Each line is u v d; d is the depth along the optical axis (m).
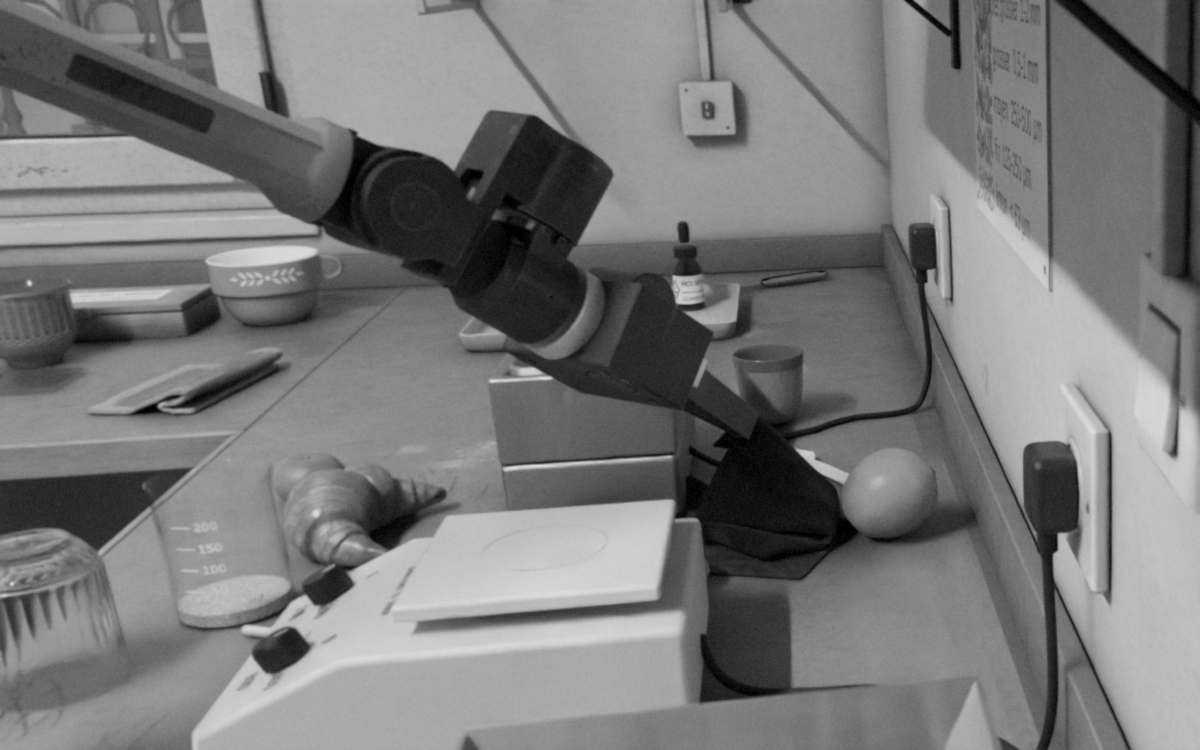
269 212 1.873
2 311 1.481
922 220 1.557
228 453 1.258
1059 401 0.799
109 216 1.845
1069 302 0.749
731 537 1.030
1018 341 0.933
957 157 1.196
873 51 1.957
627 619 0.765
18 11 0.633
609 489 1.074
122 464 1.304
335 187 0.745
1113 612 0.693
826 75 1.954
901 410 1.358
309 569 1.016
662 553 0.803
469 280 0.834
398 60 1.837
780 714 0.457
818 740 0.458
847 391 1.439
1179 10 0.486
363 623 0.761
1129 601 0.655
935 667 0.873
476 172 0.840
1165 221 0.508
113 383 1.470
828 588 0.984
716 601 0.964
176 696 0.840
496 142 0.827
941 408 1.321
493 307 0.831
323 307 1.795
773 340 1.635
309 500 1.015
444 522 0.847
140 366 1.532
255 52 1.820
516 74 1.872
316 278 1.710
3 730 0.803
